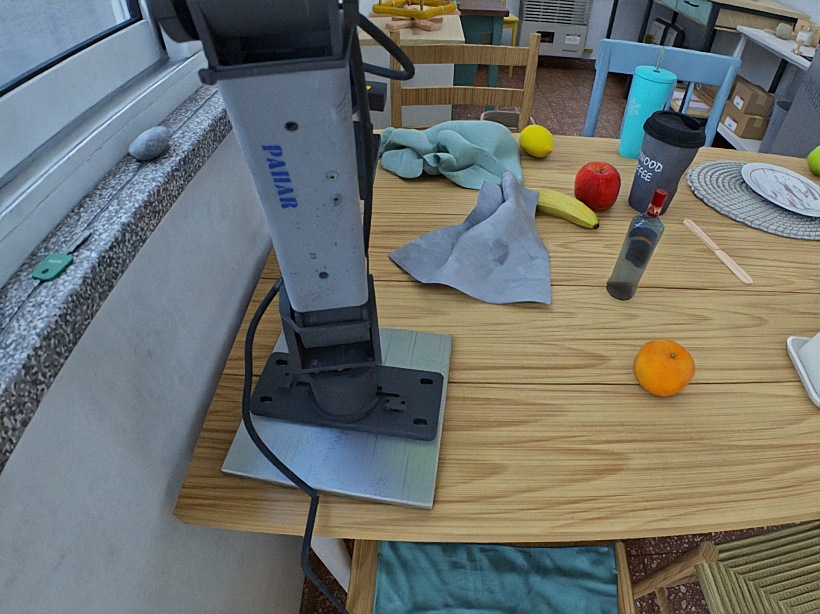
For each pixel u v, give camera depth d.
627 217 0.704
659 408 0.451
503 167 0.747
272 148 0.216
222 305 0.523
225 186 0.519
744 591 0.556
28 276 0.251
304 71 0.179
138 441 0.354
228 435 0.427
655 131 0.616
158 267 0.386
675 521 0.366
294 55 0.203
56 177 0.286
